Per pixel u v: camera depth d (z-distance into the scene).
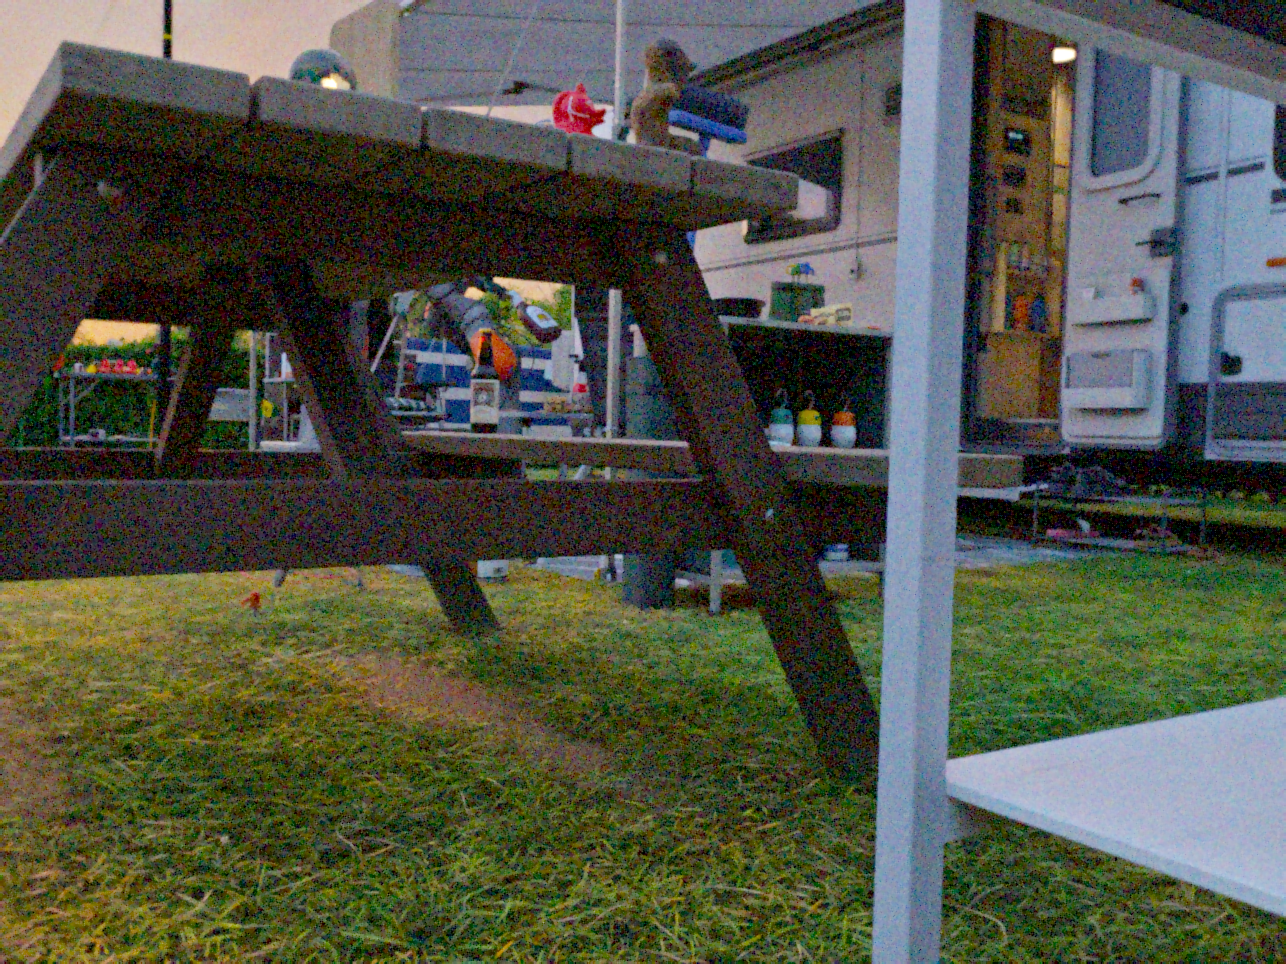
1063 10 0.837
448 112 1.042
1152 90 4.563
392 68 1.819
